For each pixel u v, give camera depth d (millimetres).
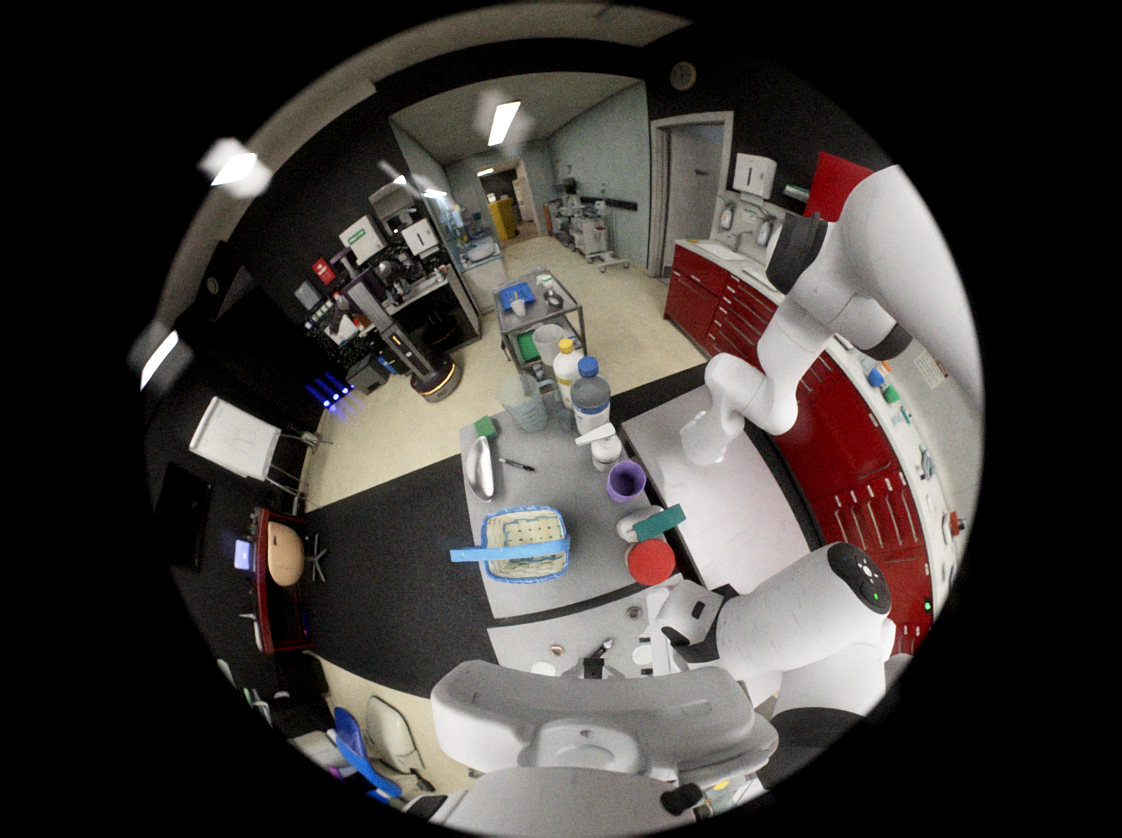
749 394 348
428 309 1753
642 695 60
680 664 122
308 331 1435
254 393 1091
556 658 309
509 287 1176
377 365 2230
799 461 925
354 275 897
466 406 1873
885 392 321
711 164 1032
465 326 2084
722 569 459
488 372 2043
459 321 2005
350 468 1788
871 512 344
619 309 2234
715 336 1436
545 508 406
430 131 793
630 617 336
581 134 1585
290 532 949
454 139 1248
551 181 3317
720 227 1145
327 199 575
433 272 1790
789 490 1016
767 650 54
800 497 961
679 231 1901
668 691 58
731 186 770
